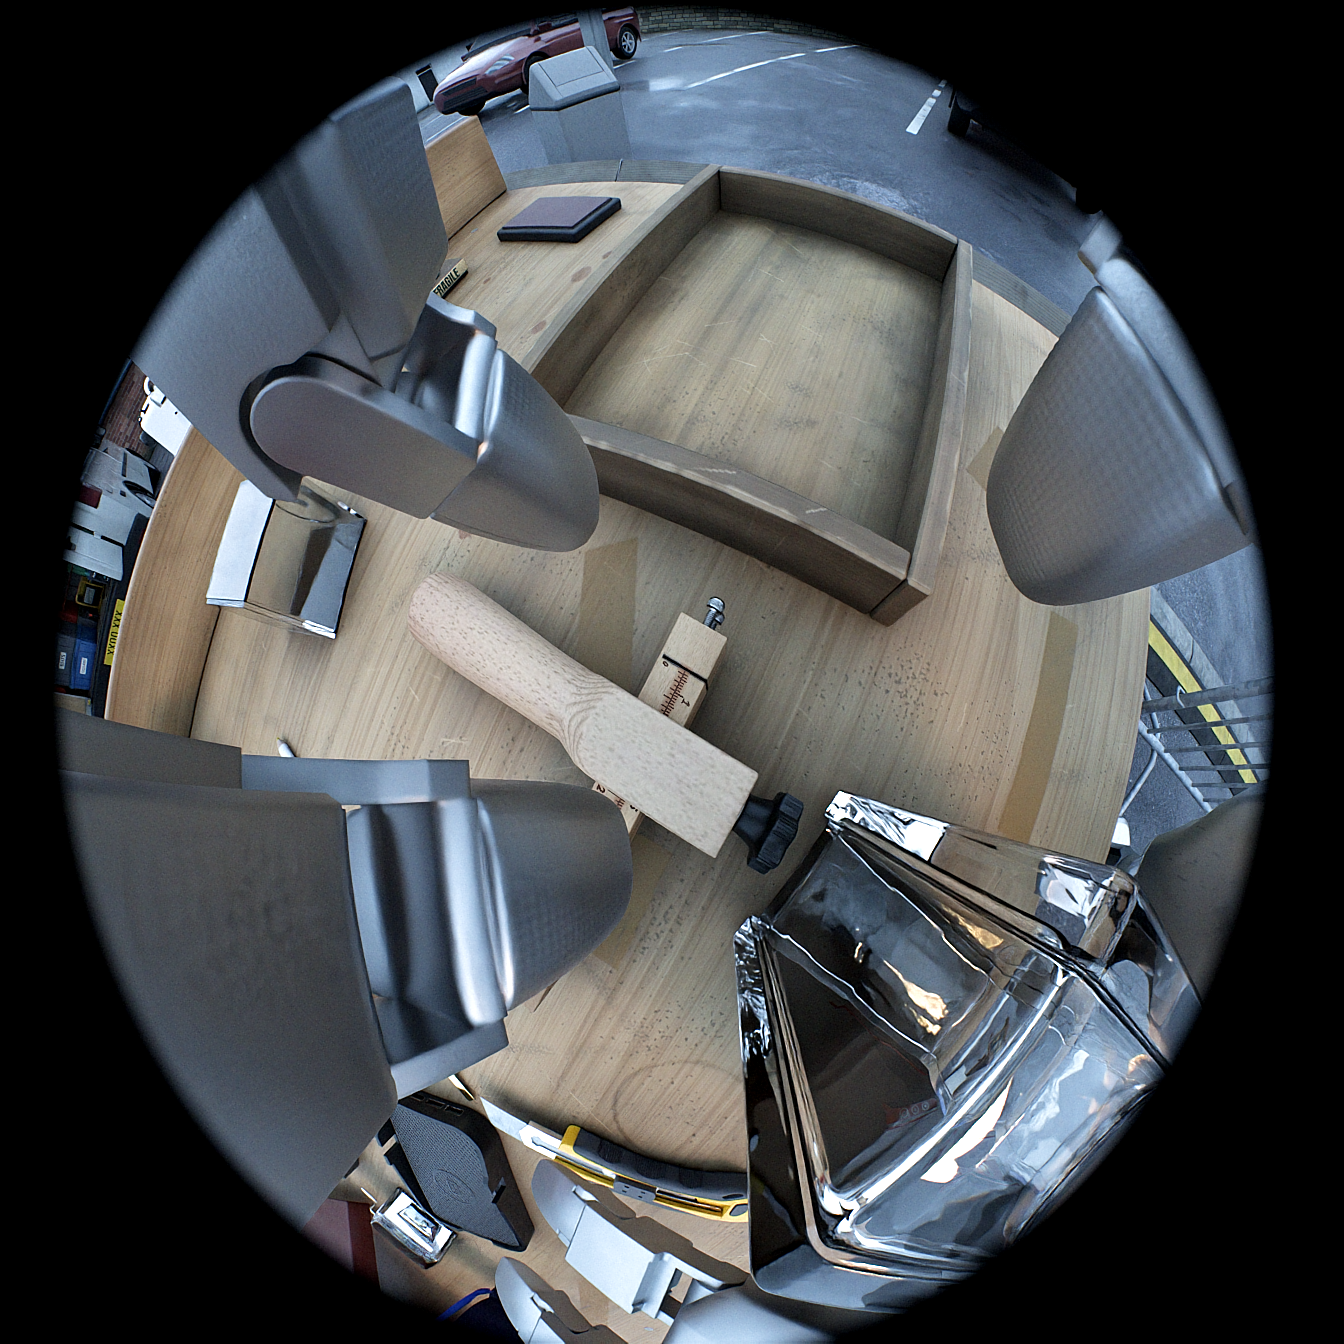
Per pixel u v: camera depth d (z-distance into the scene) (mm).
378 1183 164
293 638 226
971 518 175
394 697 205
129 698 164
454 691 200
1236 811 64
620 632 191
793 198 187
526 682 154
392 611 213
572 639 194
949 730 165
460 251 270
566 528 62
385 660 209
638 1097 161
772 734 177
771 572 185
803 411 187
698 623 151
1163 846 114
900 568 134
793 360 192
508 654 156
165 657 200
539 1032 172
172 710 218
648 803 135
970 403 182
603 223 244
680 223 195
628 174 784
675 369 200
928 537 133
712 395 194
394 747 201
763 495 144
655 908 174
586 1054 167
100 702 1169
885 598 156
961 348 141
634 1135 157
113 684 144
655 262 201
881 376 184
